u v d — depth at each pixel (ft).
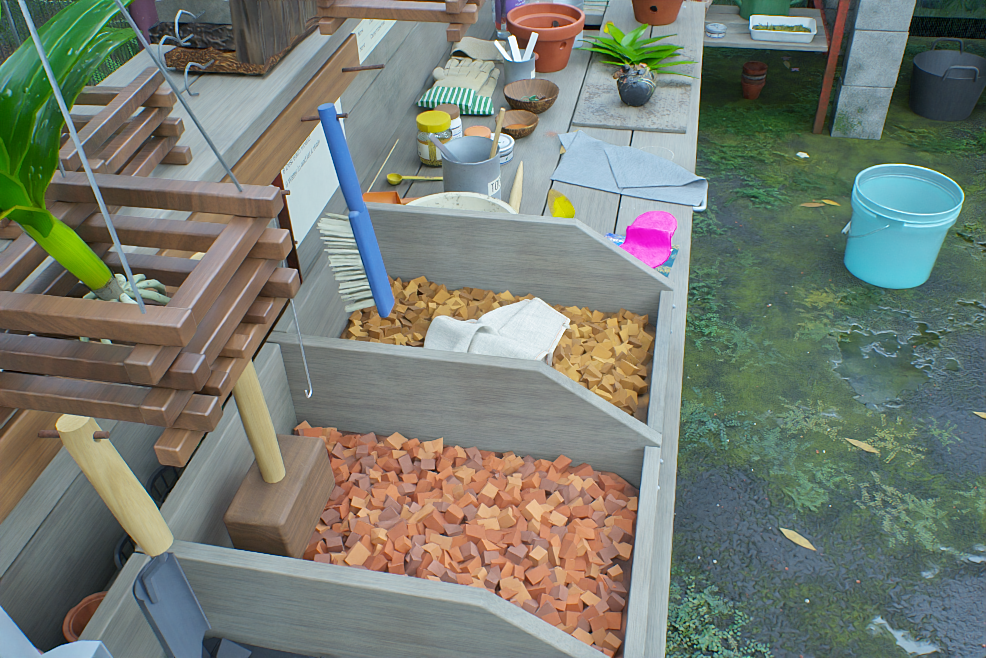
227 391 1.497
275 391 3.358
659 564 3.270
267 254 1.579
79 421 1.871
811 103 12.661
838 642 6.102
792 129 12.021
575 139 5.845
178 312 1.270
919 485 7.160
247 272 1.561
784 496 7.114
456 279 4.242
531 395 3.260
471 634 2.529
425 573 2.994
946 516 6.909
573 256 4.027
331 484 3.047
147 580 2.194
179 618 2.371
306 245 4.757
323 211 4.943
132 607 2.538
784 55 14.026
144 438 3.404
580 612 2.949
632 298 4.102
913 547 6.693
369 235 3.351
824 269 9.511
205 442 2.955
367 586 2.495
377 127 5.693
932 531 6.802
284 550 2.754
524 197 5.353
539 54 6.657
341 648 2.722
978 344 8.481
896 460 7.375
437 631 2.556
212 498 2.948
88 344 1.356
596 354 3.843
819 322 8.803
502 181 5.512
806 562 6.617
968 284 9.224
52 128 1.313
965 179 10.880
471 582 2.977
